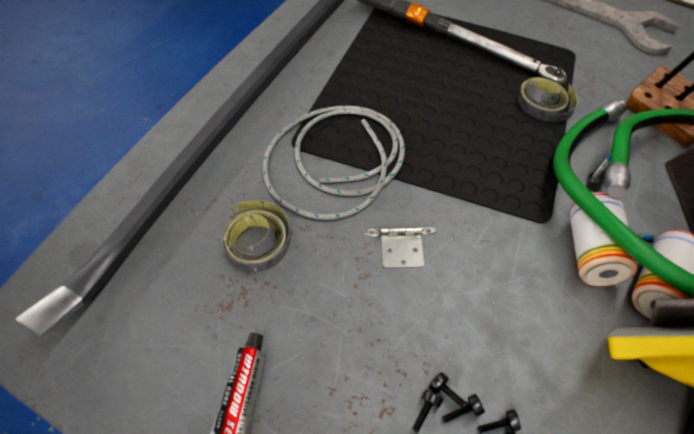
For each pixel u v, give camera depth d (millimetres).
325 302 454
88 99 1735
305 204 514
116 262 458
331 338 435
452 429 393
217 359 420
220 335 432
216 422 376
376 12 704
